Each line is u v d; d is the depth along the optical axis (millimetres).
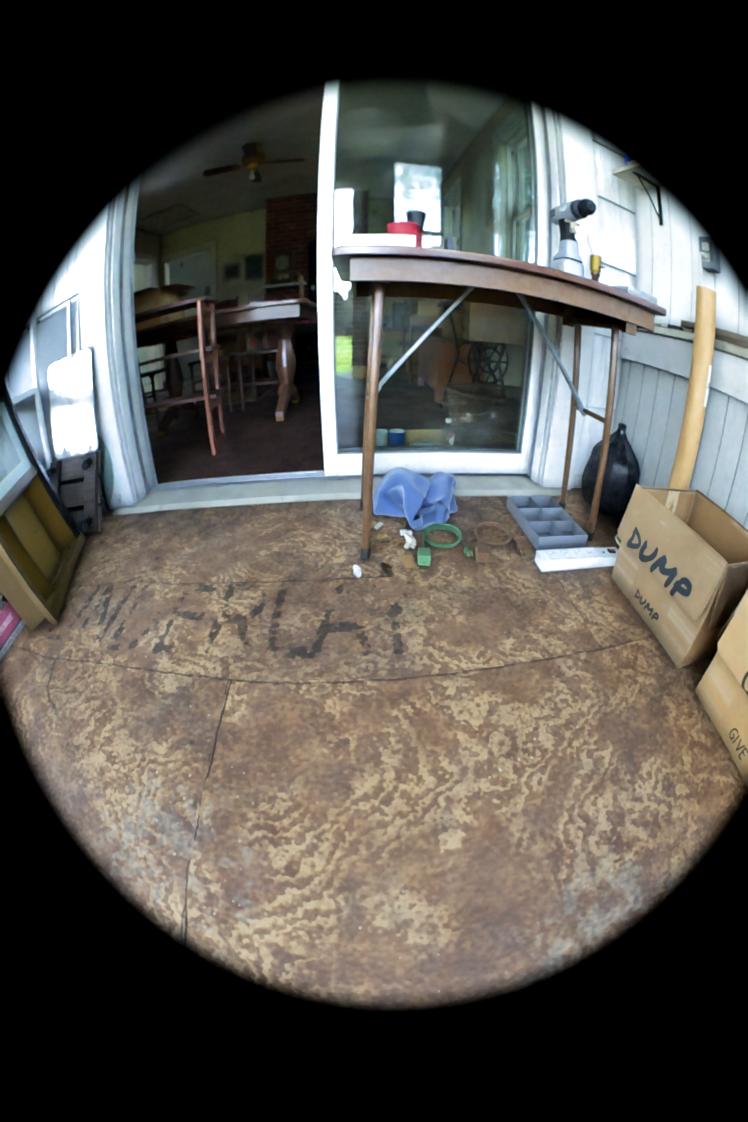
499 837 426
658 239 848
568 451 1195
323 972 257
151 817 397
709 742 477
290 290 4394
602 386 1287
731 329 658
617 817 416
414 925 324
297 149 2382
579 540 1076
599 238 797
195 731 551
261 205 3862
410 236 614
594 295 683
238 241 4158
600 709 599
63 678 573
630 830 390
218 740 545
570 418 1142
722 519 739
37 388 907
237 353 2841
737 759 409
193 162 2031
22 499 803
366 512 956
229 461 1735
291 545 1079
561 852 390
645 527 779
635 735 537
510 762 531
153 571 945
